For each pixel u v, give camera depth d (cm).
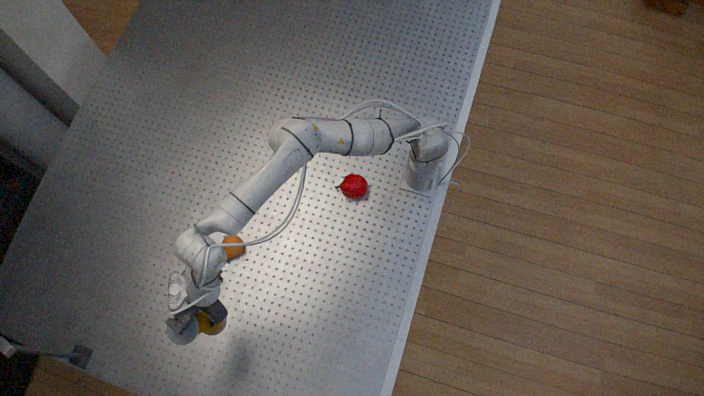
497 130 256.7
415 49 179.8
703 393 210.8
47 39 179.3
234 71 179.2
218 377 144.6
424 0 186.8
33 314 152.3
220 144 169.7
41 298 153.9
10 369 201.8
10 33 161.2
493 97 263.2
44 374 223.2
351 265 154.2
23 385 212.4
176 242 98.7
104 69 181.8
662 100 259.5
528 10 280.9
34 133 192.3
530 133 255.5
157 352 147.5
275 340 147.9
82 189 165.8
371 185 163.6
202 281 98.8
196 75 179.2
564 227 238.5
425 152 131.4
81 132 173.1
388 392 142.0
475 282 231.2
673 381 213.4
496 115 259.6
